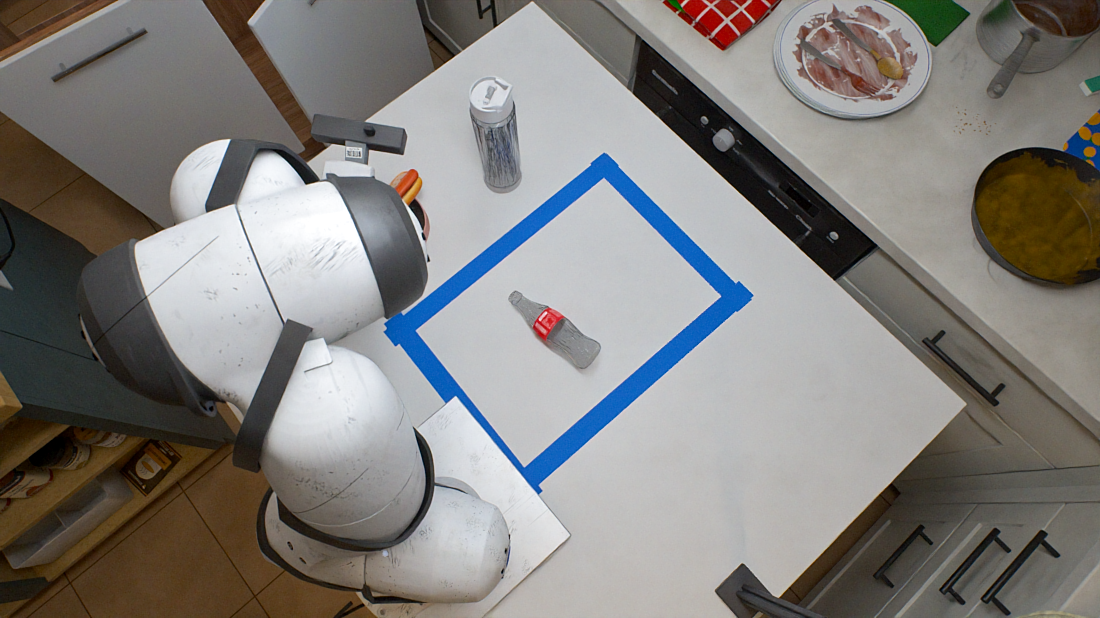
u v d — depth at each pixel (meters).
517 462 1.007
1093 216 1.045
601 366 1.050
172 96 1.613
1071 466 1.104
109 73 1.466
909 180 1.084
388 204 0.423
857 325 1.061
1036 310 1.012
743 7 1.164
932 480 1.529
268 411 0.393
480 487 0.983
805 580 1.744
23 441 1.257
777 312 1.070
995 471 1.292
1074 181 1.055
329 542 0.490
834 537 0.964
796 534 0.967
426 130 1.189
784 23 1.155
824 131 1.116
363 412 0.409
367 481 0.432
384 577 0.598
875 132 1.113
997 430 1.199
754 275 1.091
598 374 1.046
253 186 0.461
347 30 1.624
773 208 1.298
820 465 0.996
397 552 0.594
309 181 0.557
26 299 1.389
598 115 1.190
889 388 1.029
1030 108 1.120
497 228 1.127
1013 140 1.102
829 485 0.987
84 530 1.666
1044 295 1.019
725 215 1.125
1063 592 0.909
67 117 1.492
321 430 0.395
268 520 0.608
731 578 0.940
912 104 1.128
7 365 1.145
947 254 1.043
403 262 0.424
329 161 0.843
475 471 0.991
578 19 1.391
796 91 1.109
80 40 1.369
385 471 0.443
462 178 1.158
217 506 1.836
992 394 1.094
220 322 0.381
